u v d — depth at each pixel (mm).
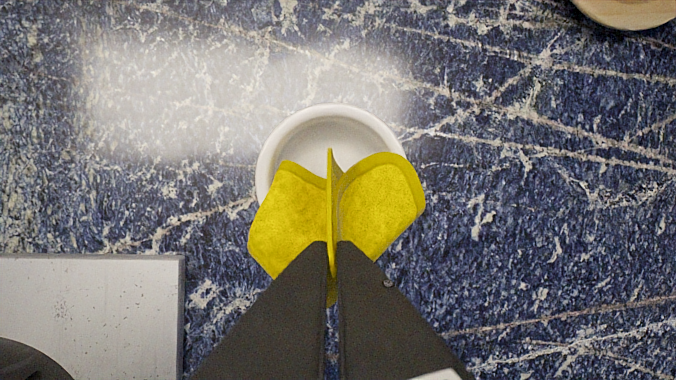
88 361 287
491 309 326
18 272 280
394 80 312
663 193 336
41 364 275
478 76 318
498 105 320
